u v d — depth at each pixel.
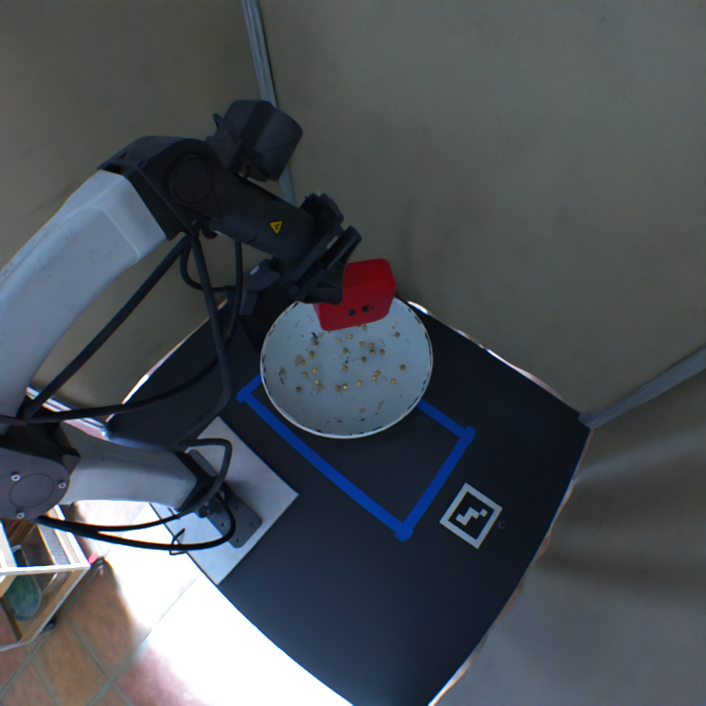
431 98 0.309
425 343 0.568
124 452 0.255
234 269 0.683
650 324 0.323
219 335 0.213
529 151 0.290
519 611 0.354
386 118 0.377
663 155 0.186
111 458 0.226
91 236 0.132
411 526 0.462
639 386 0.401
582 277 0.361
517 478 0.491
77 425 1.276
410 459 0.519
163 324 0.583
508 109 0.264
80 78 0.212
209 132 0.416
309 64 0.361
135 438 0.537
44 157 0.235
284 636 0.371
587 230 0.309
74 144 0.259
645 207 0.237
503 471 0.500
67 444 0.183
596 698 0.140
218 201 0.190
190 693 0.707
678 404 0.303
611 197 0.259
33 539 0.826
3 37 0.117
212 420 0.559
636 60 0.144
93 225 0.130
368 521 0.469
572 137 0.244
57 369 0.403
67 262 0.127
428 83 0.294
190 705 0.679
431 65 0.271
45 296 0.123
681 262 0.243
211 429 0.540
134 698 0.656
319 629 0.379
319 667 0.345
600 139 0.223
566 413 0.546
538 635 0.275
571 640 0.225
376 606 0.398
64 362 0.413
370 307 0.438
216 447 0.523
